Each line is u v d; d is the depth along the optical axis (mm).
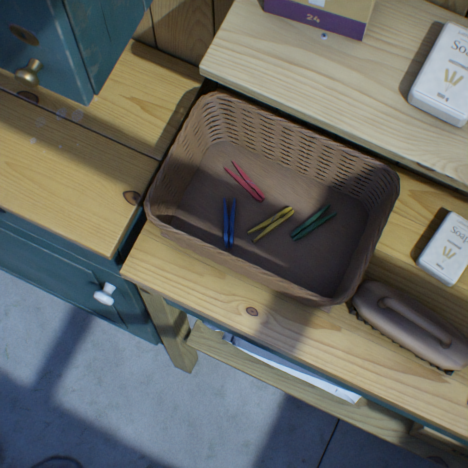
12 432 2051
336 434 2049
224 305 1245
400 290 1250
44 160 1264
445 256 1236
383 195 1216
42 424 2056
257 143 1278
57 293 1990
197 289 1251
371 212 1267
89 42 852
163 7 1193
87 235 1232
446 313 1241
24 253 1665
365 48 892
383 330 1193
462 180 851
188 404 2070
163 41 1290
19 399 2073
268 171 1296
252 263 1257
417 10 904
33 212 1242
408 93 877
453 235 1244
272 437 2048
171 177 1215
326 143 1193
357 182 1250
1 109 1287
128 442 2045
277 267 1255
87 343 2111
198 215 1277
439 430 1255
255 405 2069
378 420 1651
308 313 1241
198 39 1233
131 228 1324
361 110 872
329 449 2039
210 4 1128
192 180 1293
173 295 1249
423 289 1251
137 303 1613
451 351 1180
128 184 1254
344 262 1257
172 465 2030
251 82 881
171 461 2032
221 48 892
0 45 882
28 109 1287
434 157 858
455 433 1208
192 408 2067
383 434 1643
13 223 1420
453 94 846
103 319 2038
